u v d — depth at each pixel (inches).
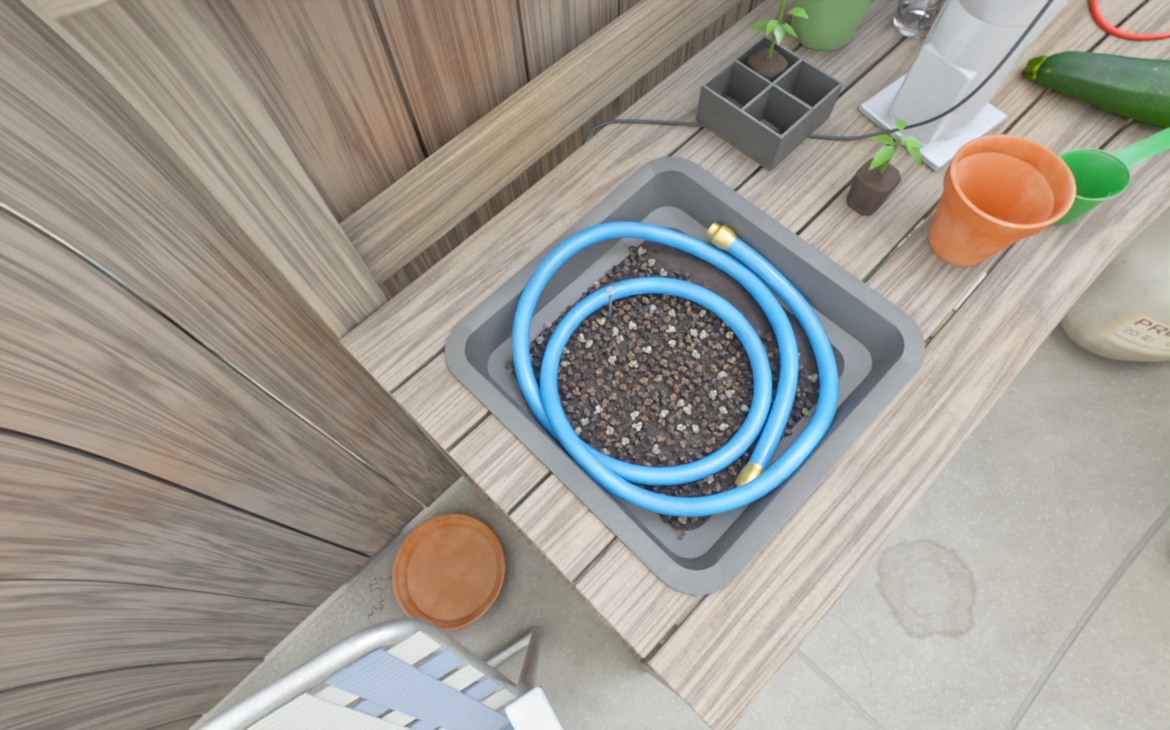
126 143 18.15
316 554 45.83
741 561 21.99
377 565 55.42
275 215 19.71
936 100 26.70
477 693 30.46
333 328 25.43
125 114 17.67
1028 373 60.59
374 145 24.90
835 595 21.64
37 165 17.23
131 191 19.10
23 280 18.83
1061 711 49.92
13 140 16.69
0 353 19.86
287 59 19.92
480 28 24.72
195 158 16.56
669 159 28.74
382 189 26.79
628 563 22.21
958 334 25.22
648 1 27.88
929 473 23.14
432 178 24.75
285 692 21.30
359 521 47.64
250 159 17.77
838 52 31.23
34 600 28.23
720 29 38.22
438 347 25.62
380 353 25.59
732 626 21.35
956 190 23.12
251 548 38.46
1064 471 56.91
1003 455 57.62
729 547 22.24
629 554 22.32
